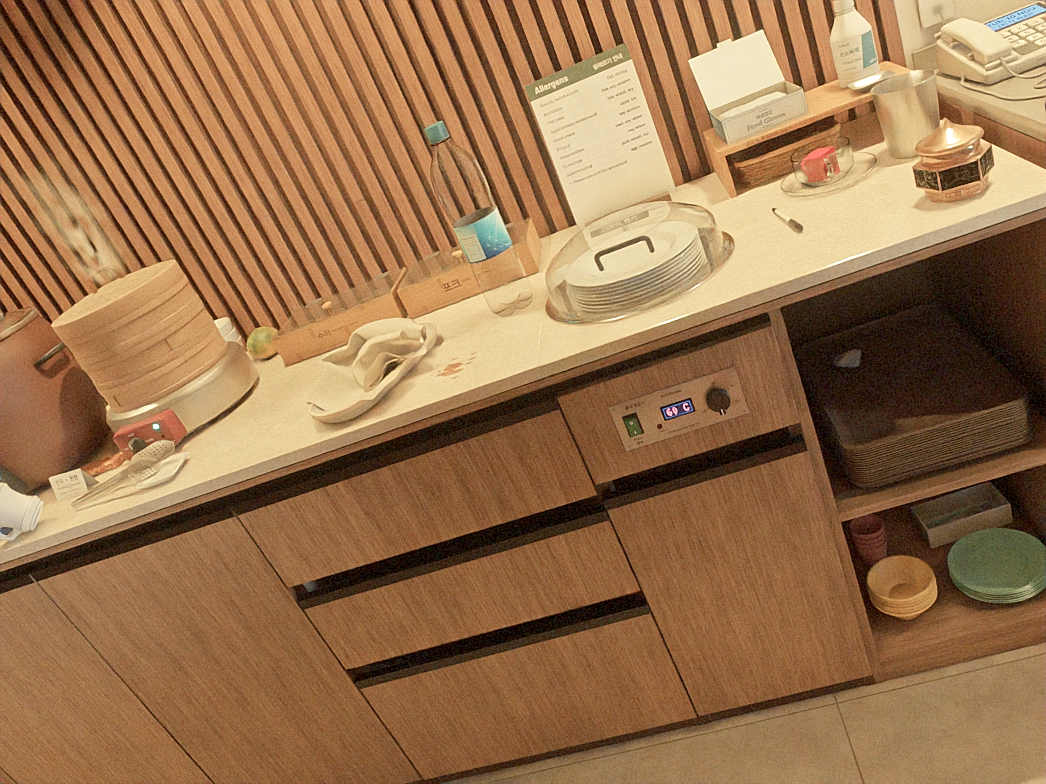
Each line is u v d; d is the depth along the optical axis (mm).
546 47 1612
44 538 1427
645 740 1658
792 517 1354
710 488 1334
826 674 1522
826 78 1598
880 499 1359
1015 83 1324
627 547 1401
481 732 1647
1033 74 1327
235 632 1547
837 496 1407
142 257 1852
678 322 1170
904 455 1332
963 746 1389
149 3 1593
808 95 1559
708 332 1262
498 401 1260
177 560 1468
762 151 1604
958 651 1507
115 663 1607
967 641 1494
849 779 1420
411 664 1573
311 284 1881
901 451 1328
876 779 1401
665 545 1395
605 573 1431
